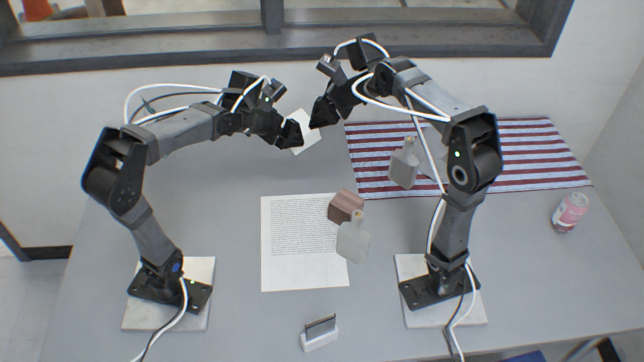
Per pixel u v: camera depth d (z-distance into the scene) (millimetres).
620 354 1556
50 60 1189
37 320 1723
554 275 1078
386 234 1156
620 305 1019
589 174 1721
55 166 1518
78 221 1750
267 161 1330
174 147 778
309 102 1420
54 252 1886
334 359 930
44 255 1896
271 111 1008
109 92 1317
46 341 932
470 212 849
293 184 1269
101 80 1283
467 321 976
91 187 700
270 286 1044
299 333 968
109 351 925
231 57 1259
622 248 1136
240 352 935
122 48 1228
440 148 1364
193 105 858
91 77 1271
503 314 1005
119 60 1215
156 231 828
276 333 967
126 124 743
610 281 1066
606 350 1631
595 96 1501
